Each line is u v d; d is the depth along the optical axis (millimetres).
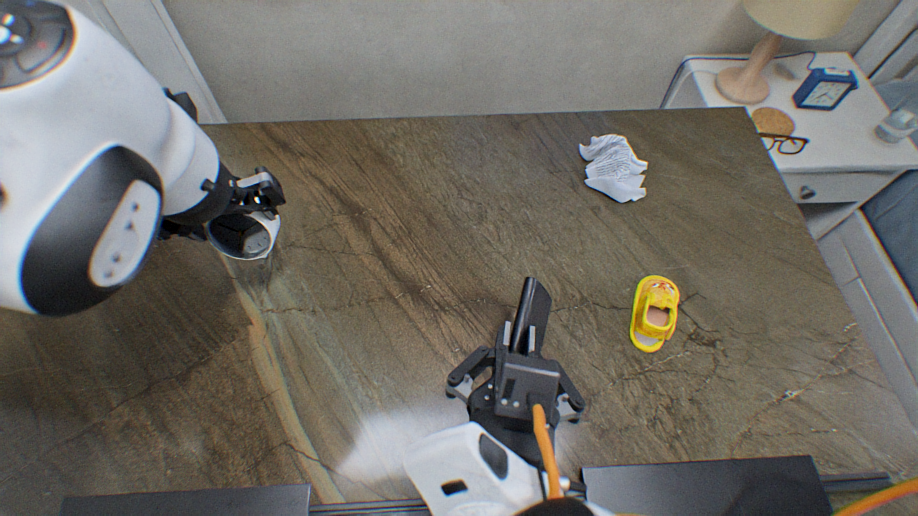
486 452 319
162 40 985
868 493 596
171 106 356
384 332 702
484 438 324
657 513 561
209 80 1312
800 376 672
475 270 757
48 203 261
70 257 266
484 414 394
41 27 249
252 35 1199
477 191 838
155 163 336
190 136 367
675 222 807
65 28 254
